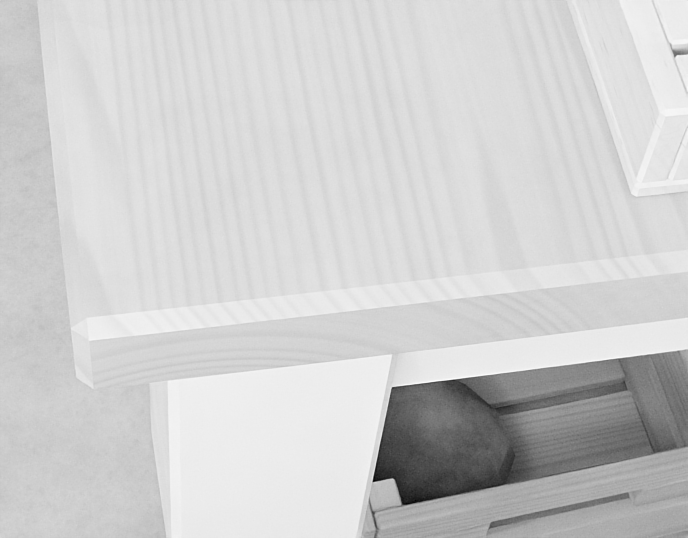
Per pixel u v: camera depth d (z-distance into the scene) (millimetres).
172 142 443
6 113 1396
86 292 416
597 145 453
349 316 426
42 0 470
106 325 414
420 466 1177
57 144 443
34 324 1289
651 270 436
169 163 439
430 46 467
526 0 479
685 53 431
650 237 437
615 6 438
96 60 456
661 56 424
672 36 428
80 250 423
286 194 437
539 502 1048
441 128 452
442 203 438
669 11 432
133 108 448
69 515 1205
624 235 437
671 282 441
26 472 1221
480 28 472
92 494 1216
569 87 463
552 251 433
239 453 535
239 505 567
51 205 1349
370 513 1027
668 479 1072
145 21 465
